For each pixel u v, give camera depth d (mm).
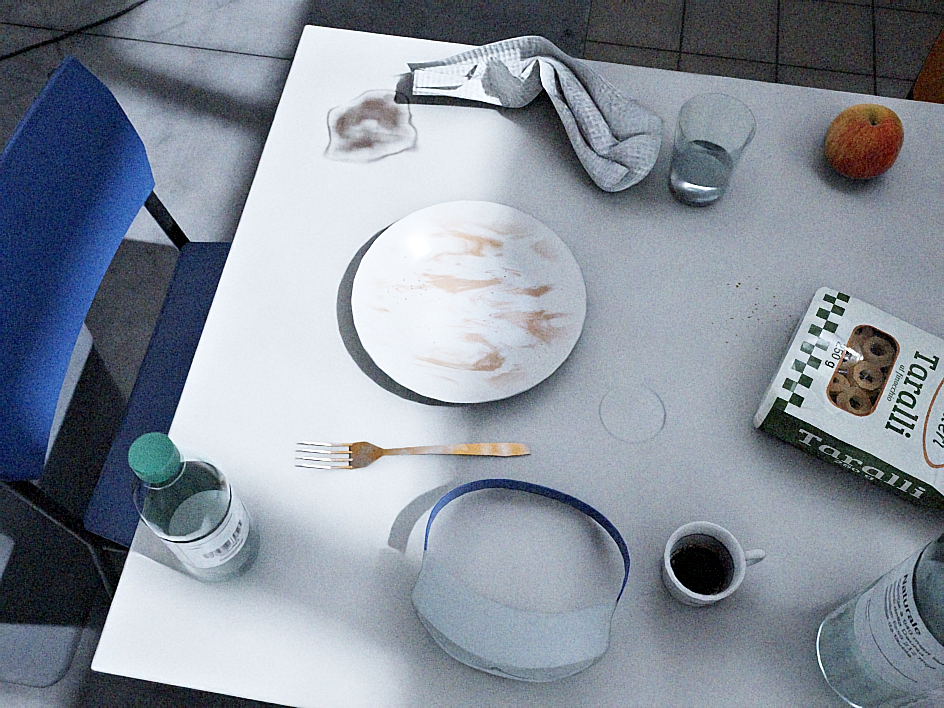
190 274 1262
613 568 805
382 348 878
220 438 858
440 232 940
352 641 778
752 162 995
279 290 927
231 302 922
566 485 838
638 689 761
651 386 880
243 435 860
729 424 863
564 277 912
